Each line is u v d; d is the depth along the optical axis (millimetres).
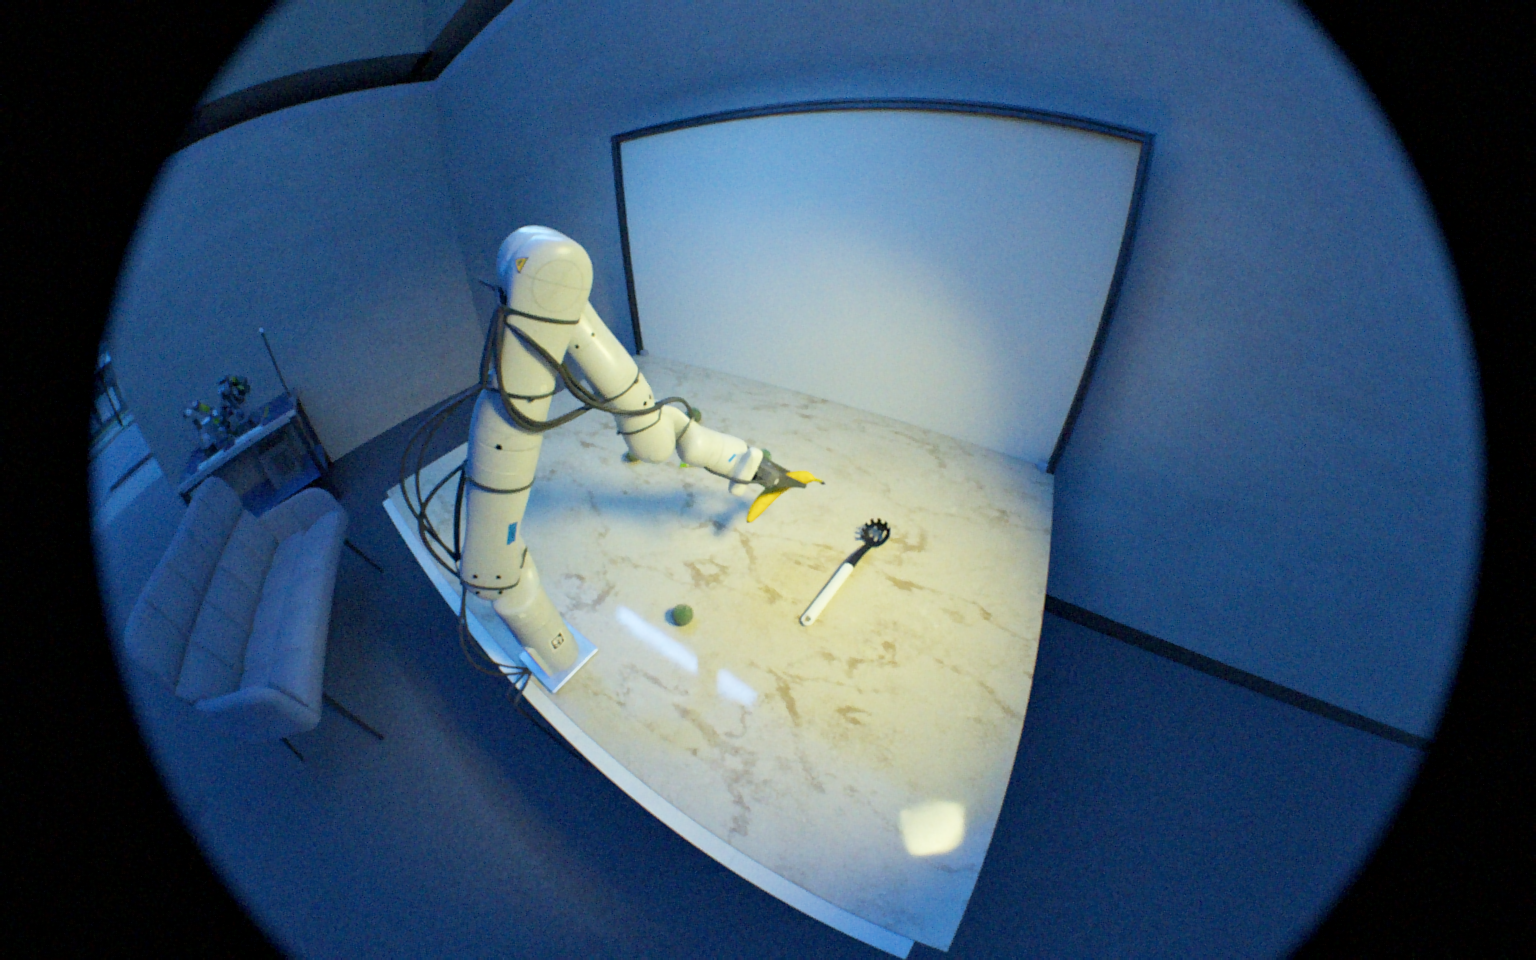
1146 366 971
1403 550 527
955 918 381
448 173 2402
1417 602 486
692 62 1153
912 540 997
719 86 1173
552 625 637
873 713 658
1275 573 921
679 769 574
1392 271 349
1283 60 299
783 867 458
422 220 2451
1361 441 587
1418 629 480
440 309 2917
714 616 820
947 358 1248
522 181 1982
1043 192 849
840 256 1246
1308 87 292
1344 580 730
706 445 687
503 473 432
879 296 1255
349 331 2274
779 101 1118
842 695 688
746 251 1402
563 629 674
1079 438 1201
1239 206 603
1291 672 962
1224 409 871
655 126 1239
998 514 1071
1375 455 560
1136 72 578
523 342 366
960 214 995
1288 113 378
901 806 528
